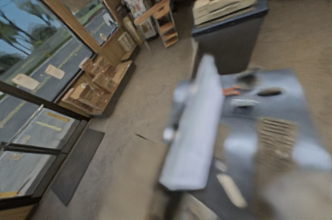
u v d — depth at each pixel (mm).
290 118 472
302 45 1615
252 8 974
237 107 532
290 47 1678
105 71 3112
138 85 2942
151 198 278
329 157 978
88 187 1904
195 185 353
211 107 437
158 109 2169
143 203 279
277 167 399
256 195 386
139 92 2751
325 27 1611
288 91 528
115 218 289
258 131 480
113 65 3592
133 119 2325
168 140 661
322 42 1518
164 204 335
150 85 2709
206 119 400
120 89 3030
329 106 1151
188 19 3802
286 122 456
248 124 527
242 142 500
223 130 547
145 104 2414
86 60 2645
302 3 2030
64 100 2330
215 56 1397
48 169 2350
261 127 483
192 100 302
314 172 178
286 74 573
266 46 1871
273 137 451
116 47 3666
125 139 2124
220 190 447
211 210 427
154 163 322
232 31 1109
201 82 348
